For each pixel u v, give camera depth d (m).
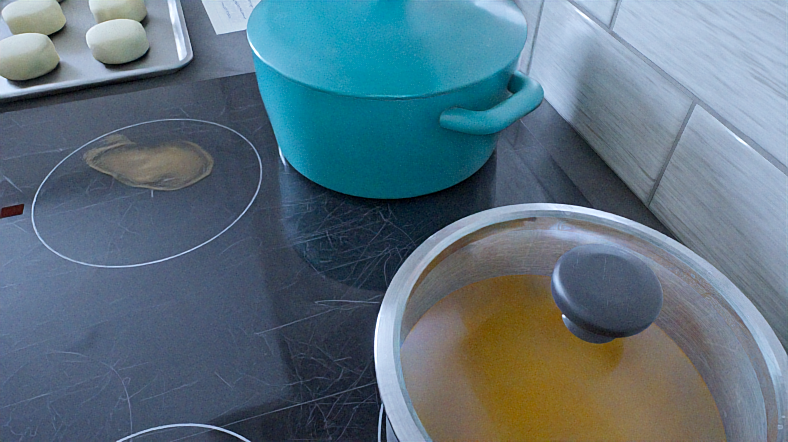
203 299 0.376
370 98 0.363
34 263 0.397
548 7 0.514
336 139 0.396
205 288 0.383
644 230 0.288
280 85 0.391
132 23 0.602
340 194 0.450
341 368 0.341
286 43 0.391
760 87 0.327
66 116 0.522
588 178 0.475
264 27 0.412
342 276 0.391
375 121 0.377
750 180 0.349
